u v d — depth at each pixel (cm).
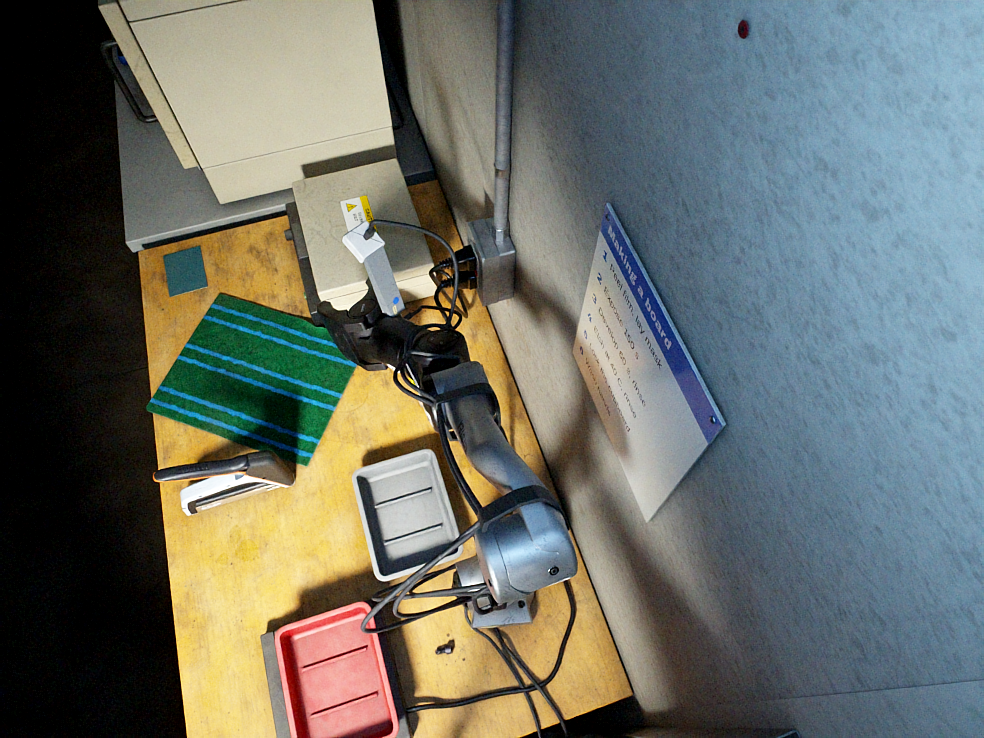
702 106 36.9
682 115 39.2
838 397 32.4
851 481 33.2
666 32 38.3
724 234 38.4
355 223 117.9
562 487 102.0
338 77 115.2
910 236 25.5
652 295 49.2
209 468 93.5
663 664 74.9
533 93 64.2
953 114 22.3
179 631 95.3
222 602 97.3
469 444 61.2
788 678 45.7
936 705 31.2
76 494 196.3
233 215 131.3
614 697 92.1
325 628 92.8
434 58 106.5
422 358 76.5
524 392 110.6
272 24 103.4
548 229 71.9
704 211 39.8
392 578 96.1
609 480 75.8
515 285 95.1
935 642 30.2
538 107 63.9
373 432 110.2
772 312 35.9
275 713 88.3
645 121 43.9
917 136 23.9
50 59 287.0
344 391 113.6
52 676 173.1
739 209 36.2
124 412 208.9
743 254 37.1
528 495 55.0
